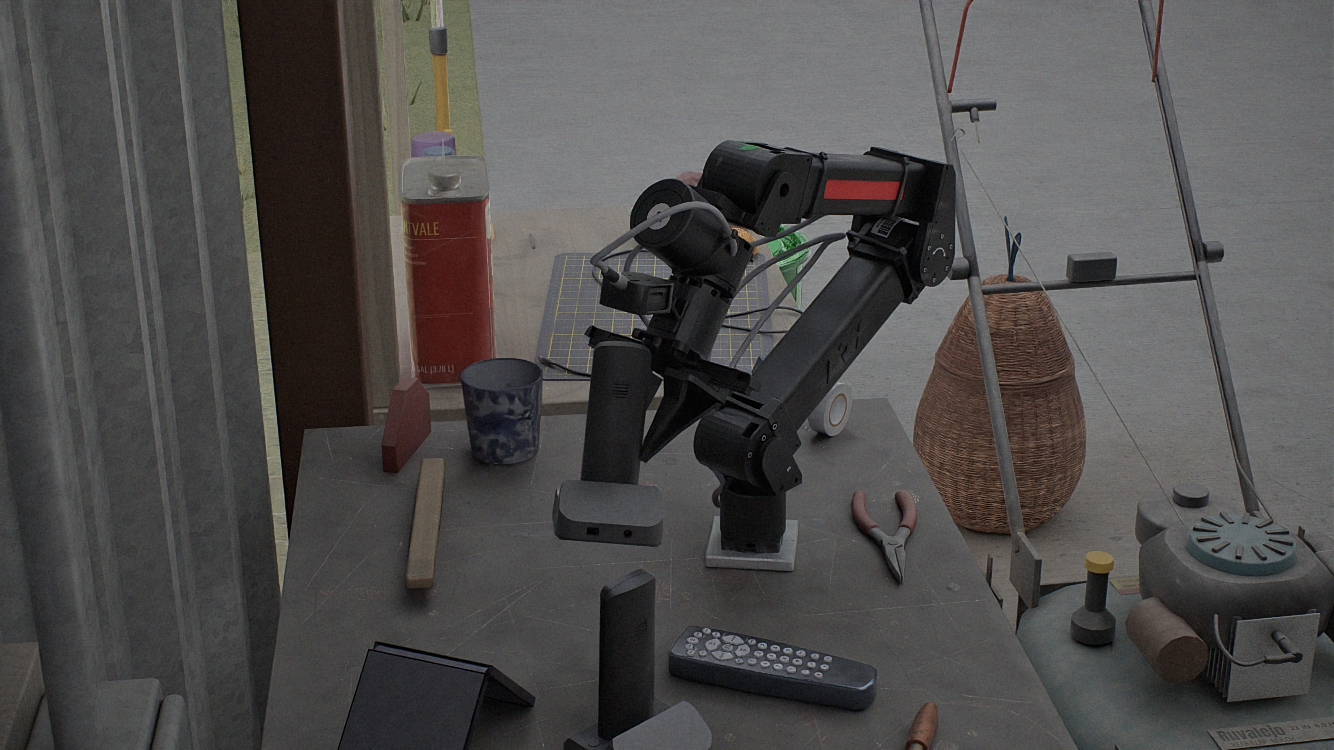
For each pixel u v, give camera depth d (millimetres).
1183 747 2670
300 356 2058
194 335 1594
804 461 1939
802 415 1726
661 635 1633
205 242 1844
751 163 1591
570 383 2322
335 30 1925
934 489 1880
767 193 1588
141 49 1483
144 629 1344
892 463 1934
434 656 1453
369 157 2137
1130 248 5022
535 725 1511
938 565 1741
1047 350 3448
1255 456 3881
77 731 872
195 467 1631
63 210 1190
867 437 1990
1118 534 3583
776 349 1744
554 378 2330
